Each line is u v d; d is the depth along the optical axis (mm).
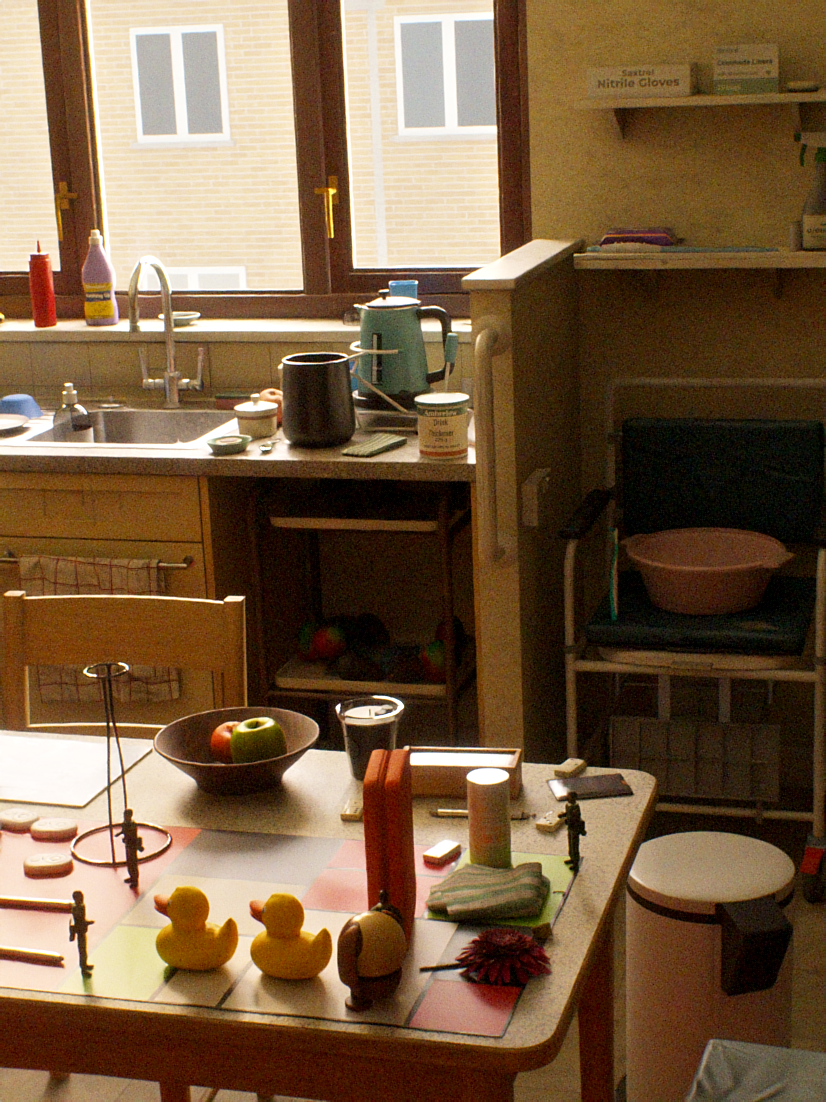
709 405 4250
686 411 4267
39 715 4226
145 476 4000
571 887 2233
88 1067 2094
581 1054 2607
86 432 4258
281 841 2392
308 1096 2028
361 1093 2009
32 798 2553
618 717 3888
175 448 4028
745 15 4019
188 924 2052
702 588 3828
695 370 4238
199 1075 2058
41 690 4160
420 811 2468
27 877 2319
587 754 4085
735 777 3846
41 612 3085
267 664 4106
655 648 3810
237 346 4502
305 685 4111
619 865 2286
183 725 2645
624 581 4127
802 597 3960
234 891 2257
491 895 2172
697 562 4079
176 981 2047
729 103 3918
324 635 4186
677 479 4190
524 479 3790
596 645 3842
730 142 4093
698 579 3817
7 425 4343
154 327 4574
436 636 4262
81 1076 3299
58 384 4650
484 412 3613
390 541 4534
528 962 2028
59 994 2032
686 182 4139
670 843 3073
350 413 3989
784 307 4152
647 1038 3004
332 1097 2020
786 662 3780
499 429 3702
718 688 3882
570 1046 3329
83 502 4063
